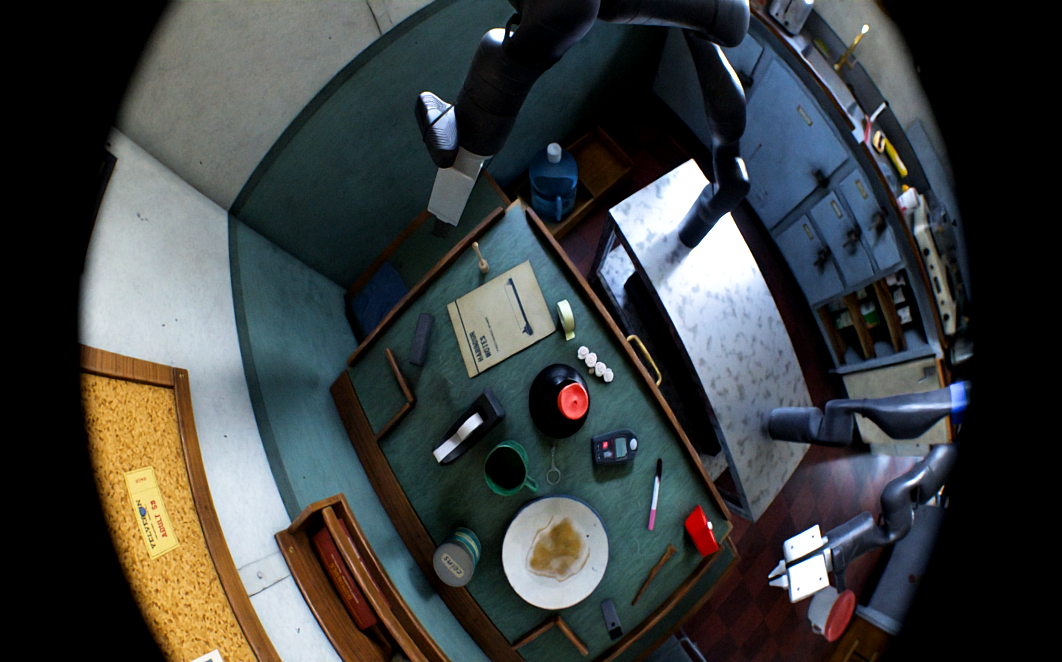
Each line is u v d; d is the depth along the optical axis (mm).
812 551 288
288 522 315
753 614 992
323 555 315
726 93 348
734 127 393
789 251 1164
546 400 533
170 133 208
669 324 831
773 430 687
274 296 568
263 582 208
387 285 936
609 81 1238
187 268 282
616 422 582
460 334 632
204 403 250
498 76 223
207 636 88
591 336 616
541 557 541
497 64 212
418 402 618
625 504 551
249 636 135
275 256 639
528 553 545
